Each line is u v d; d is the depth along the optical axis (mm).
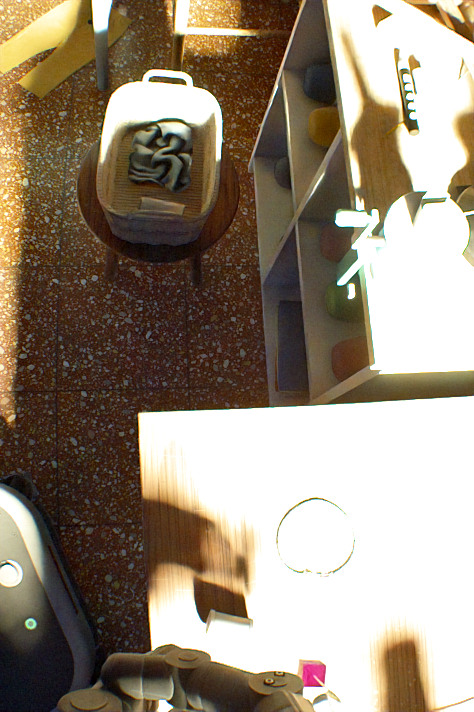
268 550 603
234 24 1701
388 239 611
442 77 777
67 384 1324
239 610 579
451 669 610
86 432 1307
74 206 1437
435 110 757
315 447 643
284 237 1186
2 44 1509
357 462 649
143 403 1354
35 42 1530
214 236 1194
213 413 627
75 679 939
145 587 1248
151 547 577
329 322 1050
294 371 1320
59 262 1392
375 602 612
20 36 1524
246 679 172
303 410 651
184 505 595
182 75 1079
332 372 1027
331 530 623
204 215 1047
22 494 1092
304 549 611
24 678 917
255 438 630
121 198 1163
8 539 977
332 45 756
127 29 1612
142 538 1275
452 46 724
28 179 1427
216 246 1496
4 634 930
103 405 1332
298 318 1354
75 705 160
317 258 1077
